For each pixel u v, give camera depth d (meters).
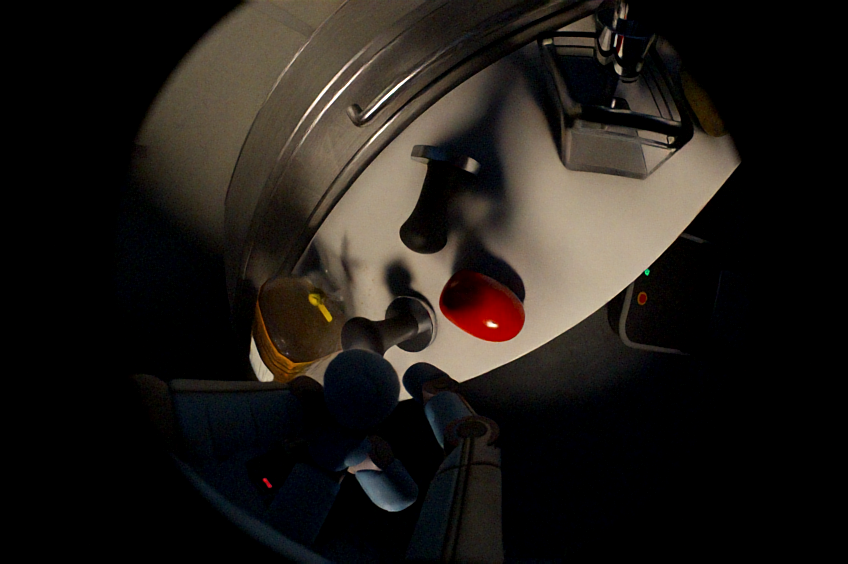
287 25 0.168
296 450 0.833
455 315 0.155
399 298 0.218
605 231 0.136
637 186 0.115
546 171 0.158
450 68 0.172
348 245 0.269
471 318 0.147
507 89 0.165
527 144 0.163
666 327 0.442
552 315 0.160
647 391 0.592
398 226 0.230
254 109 0.317
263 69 0.235
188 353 0.770
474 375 0.194
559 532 0.610
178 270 0.460
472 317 0.147
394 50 0.125
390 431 1.445
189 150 0.240
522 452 0.938
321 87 0.135
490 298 0.145
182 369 0.658
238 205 0.277
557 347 0.901
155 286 0.371
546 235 0.162
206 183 0.365
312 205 0.267
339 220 0.278
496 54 0.159
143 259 0.266
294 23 0.173
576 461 0.743
